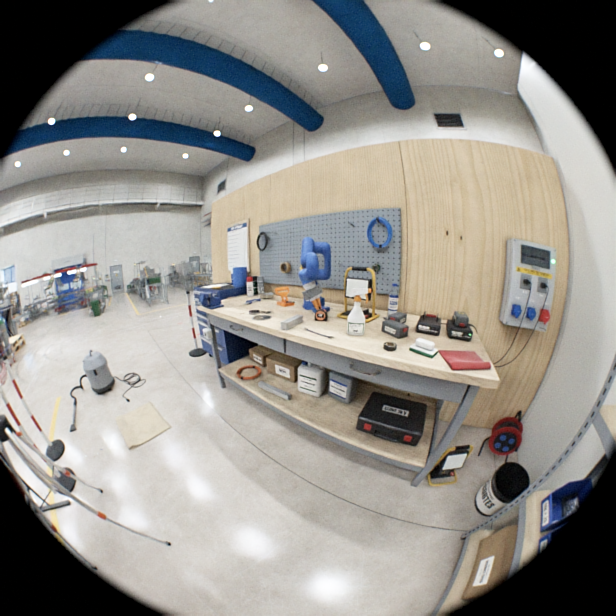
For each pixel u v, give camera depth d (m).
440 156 0.826
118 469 0.581
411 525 0.459
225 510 0.605
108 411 1.052
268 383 1.529
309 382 1.347
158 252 11.730
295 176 1.539
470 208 0.830
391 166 1.058
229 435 1.197
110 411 1.064
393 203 1.138
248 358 1.944
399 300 1.277
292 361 1.591
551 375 0.522
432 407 1.103
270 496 0.746
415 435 0.800
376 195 1.191
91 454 0.546
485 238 0.821
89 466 0.442
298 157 7.594
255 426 1.320
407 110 4.141
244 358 1.940
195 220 13.659
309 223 1.550
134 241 9.950
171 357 2.298
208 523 0.493
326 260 1.261
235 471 0.894
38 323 2.778
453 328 0.771
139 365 1.965
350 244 1.385
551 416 0.377
